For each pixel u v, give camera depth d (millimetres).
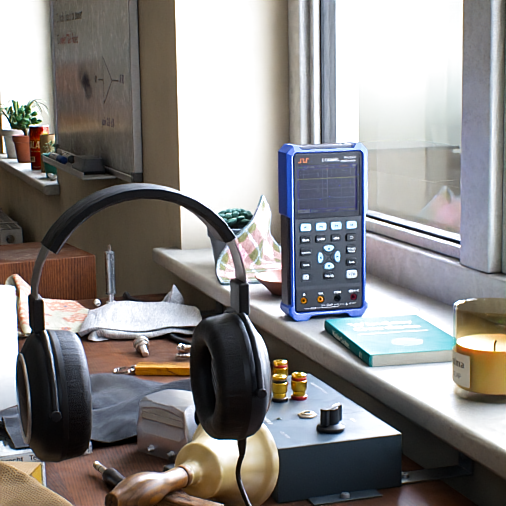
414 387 1101
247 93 1908
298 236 1368
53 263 1912
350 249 1387
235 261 873
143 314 1641
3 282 1881
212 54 1881
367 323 1311
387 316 1344
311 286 1381
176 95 1880
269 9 1901
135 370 1393
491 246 1361
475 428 978
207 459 919
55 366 802
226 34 1884
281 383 1108
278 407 1095
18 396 858
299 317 1381
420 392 1085
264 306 1468
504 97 1338
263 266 1721
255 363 836
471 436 969
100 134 2384
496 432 967
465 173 1399
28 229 3485
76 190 2733
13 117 3707
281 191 1378
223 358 839
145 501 851
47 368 796
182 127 1883
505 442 942
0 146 3964
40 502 925
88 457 1110
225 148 1910
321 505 982
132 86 2092
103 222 2472
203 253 1870
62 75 2737
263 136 1927
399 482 1020
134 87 2093
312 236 1373
